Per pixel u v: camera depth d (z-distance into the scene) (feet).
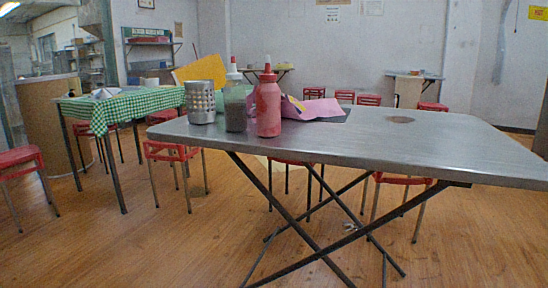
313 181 6.637
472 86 10.753
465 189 5.951
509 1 9.340
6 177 3.937
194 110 2.488
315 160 1.804
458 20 10.176
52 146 6.474
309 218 4.947
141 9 11.828
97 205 5.433
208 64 9.999
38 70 25.412
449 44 10.646
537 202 5.089
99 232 4.525
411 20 11.386
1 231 4.203
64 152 6.726
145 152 4.980
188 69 9.747
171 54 14.265
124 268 3.716
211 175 7.019
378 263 3.857
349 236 2.278
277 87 2.008
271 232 4.693
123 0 10.790
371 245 4.271
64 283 3.277
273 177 6.886
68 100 4.695
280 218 5.114
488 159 1.588
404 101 9.468
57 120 6.427
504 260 3.583
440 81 11.587
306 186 6.385
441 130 2.287
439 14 10.799
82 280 3.385
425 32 11.301
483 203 5.283
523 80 10.058
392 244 4.261
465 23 10.092
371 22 12.140
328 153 1.761
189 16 15.103
